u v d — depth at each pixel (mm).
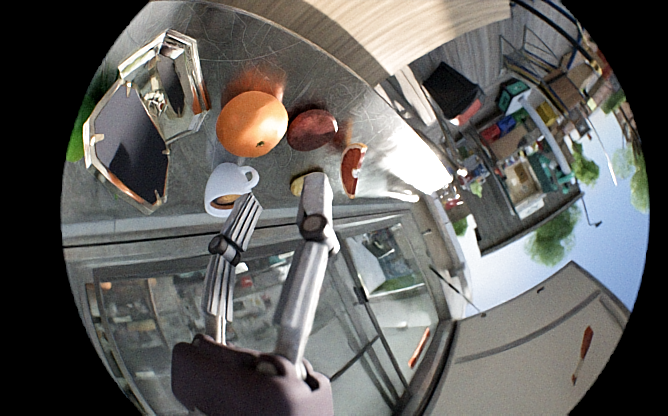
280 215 446
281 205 435
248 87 106
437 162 523
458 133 2470
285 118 132
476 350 522
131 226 127
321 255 58
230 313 52
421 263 1045
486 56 861
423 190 887
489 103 1730
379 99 189
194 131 103
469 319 829
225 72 80
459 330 785
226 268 63
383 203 918
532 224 2923
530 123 2604
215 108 104
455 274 1061
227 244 70
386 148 322
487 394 228
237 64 80
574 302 216
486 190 3786
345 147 269
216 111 108
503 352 380
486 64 973
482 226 3907
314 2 109
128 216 119
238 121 99
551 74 413
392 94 1277
